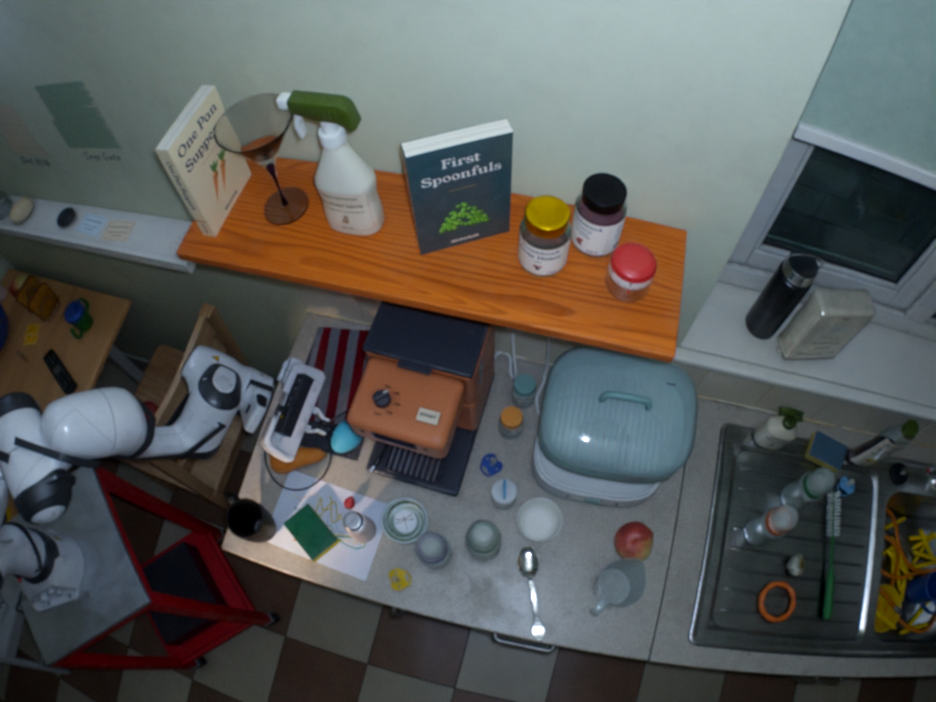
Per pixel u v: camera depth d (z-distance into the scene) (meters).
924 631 1.192
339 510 1.249
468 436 1.300
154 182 1.106
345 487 1.271
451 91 0.766
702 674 1.863
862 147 0.705
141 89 0.855
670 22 0.591
